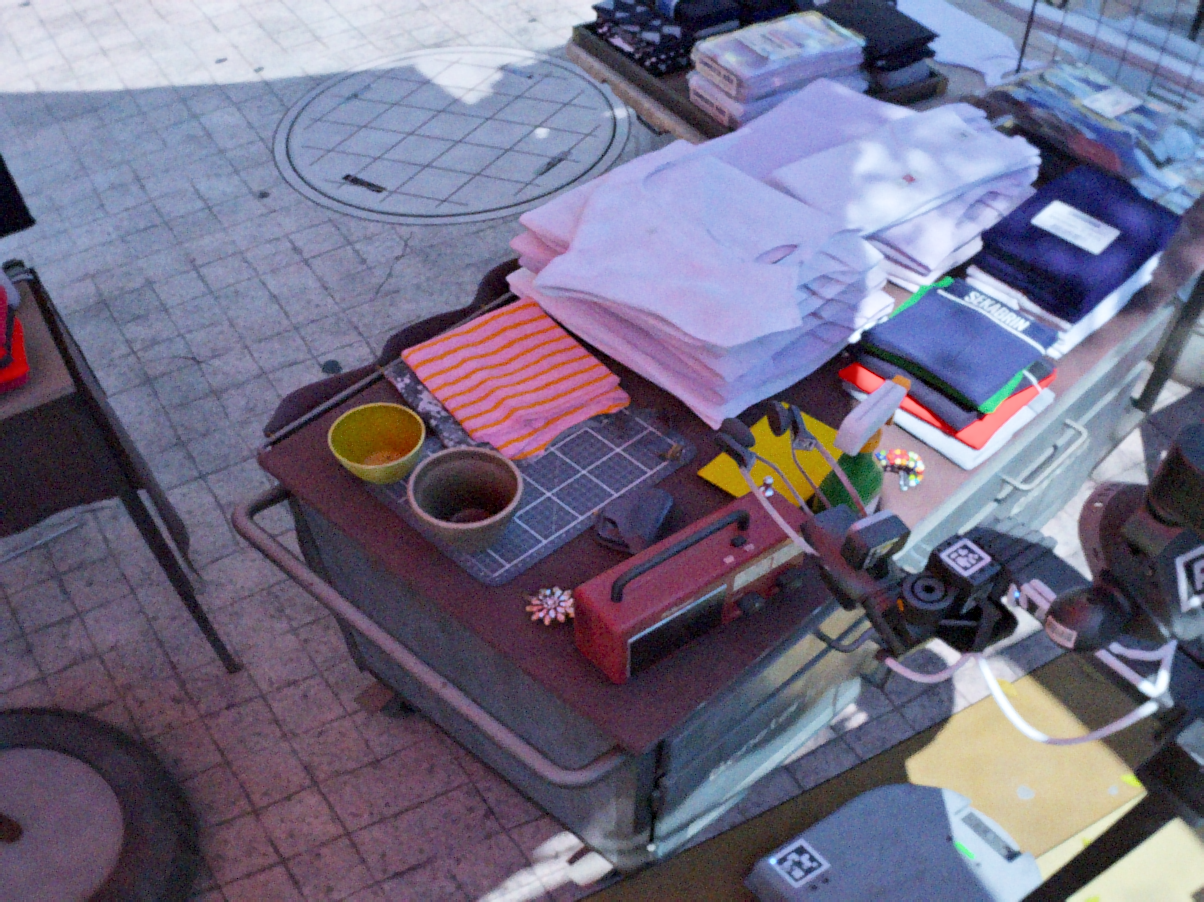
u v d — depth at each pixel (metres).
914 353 1.417
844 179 1.634
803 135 1.752
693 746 1.355
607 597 1.205
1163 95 2.526
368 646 1.835
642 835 1.566
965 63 2.160
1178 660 0.999
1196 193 1.792
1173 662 0.998
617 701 1.278
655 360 1.514
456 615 1.352
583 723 1.347
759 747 1.604
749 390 1.511
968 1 2.320
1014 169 1.680
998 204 1.684
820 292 1.475
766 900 1.793
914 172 1.641
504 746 1.282
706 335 1.372
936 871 1.716
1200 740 0.909
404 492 1.456
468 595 1.366
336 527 1.449
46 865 1.758
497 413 1.507
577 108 3.167
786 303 1.396
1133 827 1.061
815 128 1.760
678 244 1.447
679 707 1.272
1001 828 1.802
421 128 3.129
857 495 1.205
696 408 1.504
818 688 1.607
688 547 1.199
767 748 1.645
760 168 1.708
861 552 1.092
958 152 1.679
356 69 3.323
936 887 1.699
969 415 1.420
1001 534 1.091
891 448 1.483
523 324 1.595
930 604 1.065
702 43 2.118
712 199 1.548
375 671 1.927
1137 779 0.981
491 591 1.369
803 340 1.539
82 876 1.755
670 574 1.220
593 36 2.167
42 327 1.517
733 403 1.497
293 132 3.140
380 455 1.487
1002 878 1.702
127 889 1.715
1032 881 1.695
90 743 1.878
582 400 1.517
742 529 1.248
